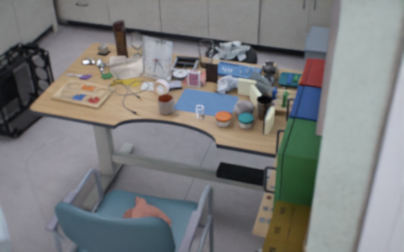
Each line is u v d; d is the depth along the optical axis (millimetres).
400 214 675
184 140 3785
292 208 1538
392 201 666
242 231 3113
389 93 594
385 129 618
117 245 2155
